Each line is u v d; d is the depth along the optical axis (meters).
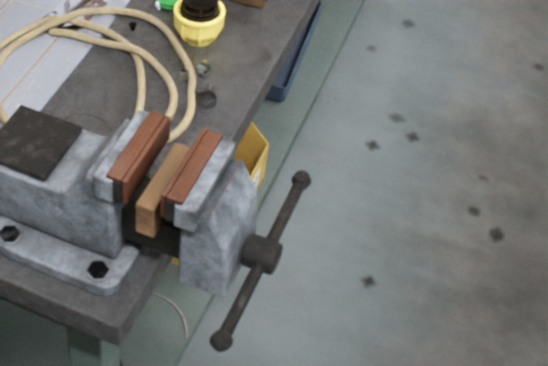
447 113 2.450
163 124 0.922
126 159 0.888
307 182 0.990
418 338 1.939
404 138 2.381
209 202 0.878
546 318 1.967
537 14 2.776
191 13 1.209
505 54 2.632
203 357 1.910
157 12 1.299
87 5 1.304
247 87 1.190
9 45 1.228
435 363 1.892
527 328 1.950
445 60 2.608
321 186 2.260
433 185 2.263
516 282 2.043
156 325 1.760
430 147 2.358
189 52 1.238
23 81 1.192
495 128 2.410
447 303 2.005
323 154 2.338
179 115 1.152
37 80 1.193
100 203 0.911
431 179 2.277
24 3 1.309
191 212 0.850
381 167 2.306
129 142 0.904
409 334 1.947
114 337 0.945
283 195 2.238
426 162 2.319
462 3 2.805
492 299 2.010
